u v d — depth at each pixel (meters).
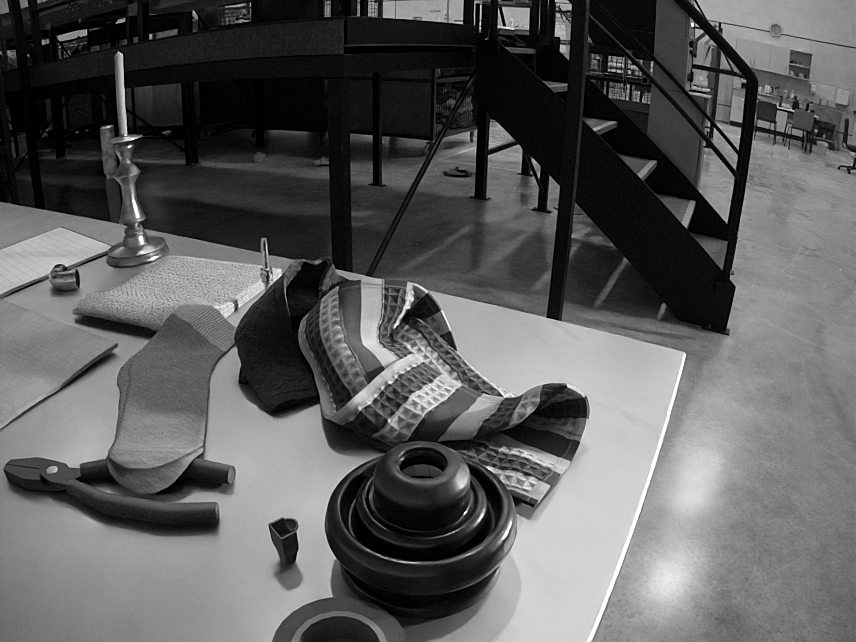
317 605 0.265
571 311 2.734
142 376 0.465
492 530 0.284
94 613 0.262
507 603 0.290
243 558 0.311
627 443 0.411
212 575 0.297
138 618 0.264
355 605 0.266
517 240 3.611
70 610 0.260
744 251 3.678
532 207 4.299
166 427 0.406
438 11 14.438
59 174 5.860
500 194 4.604
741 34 11.223
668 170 3.236
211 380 0.472
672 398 0.464
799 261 3.592
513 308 2.746
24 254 0.744
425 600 0.281
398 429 0.399
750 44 10.973
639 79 5.613
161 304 0.546
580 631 0.273
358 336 0.456
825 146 9.498
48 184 5.416
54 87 2.600
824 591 1.260
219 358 0.504
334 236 2.107
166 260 0.687
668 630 1.219
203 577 0.295
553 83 3.175
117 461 0.347
